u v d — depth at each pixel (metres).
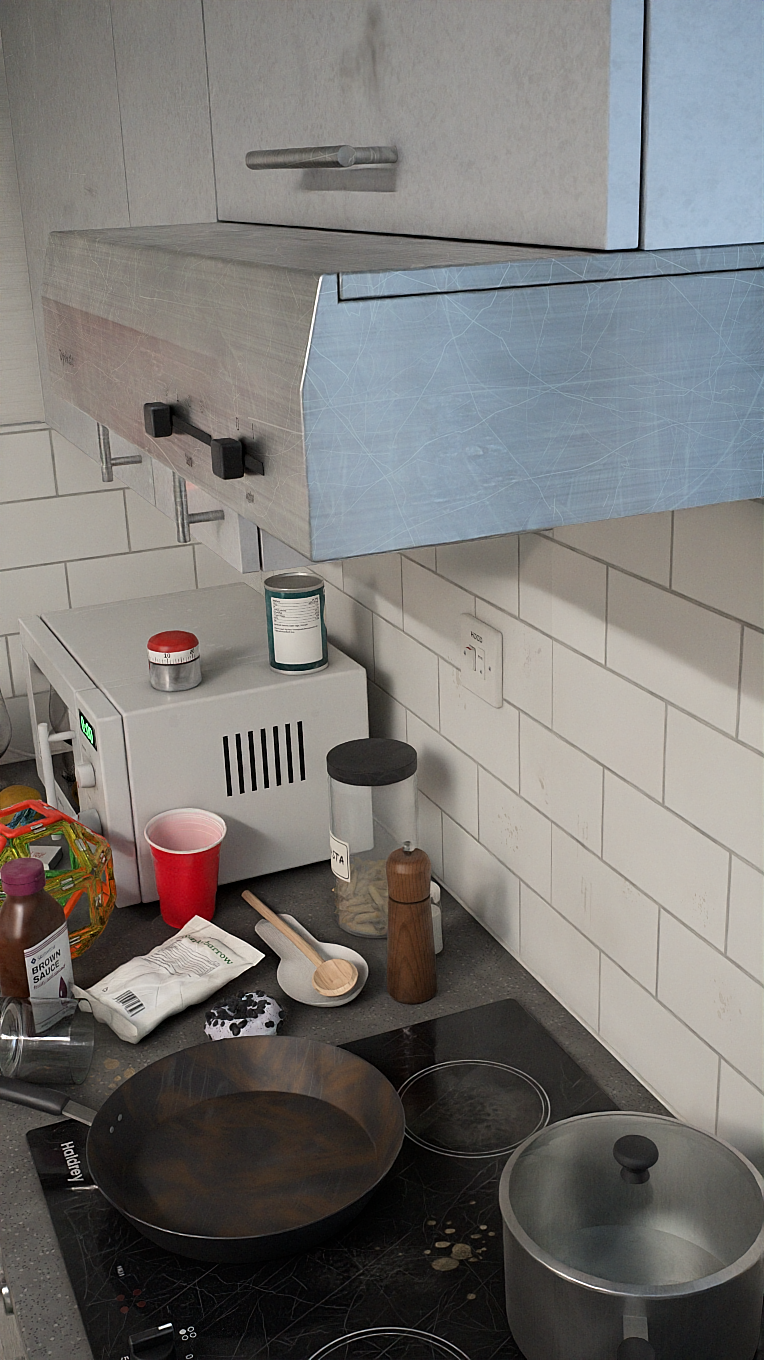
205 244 0.852
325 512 0.637
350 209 0.914
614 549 1.286
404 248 0.742
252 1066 1.391
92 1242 1.208
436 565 1.652
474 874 1.699
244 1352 1.090
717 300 0.683
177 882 1.669
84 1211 1.244
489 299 0.637
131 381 0.898
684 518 1.177
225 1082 1.386
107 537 2.173
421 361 0.633
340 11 0.877
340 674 1.762
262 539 1.272
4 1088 1.316
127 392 0.913
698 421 0.699
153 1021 1.491
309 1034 1.494
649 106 0.637
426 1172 1.275
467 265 0.628
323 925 1.705
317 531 0.638
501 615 1.518
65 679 1.785
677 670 1.224
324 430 0.625
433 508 0.657
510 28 0.695
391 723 1.868
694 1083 1.312
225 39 1.080
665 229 0.658
